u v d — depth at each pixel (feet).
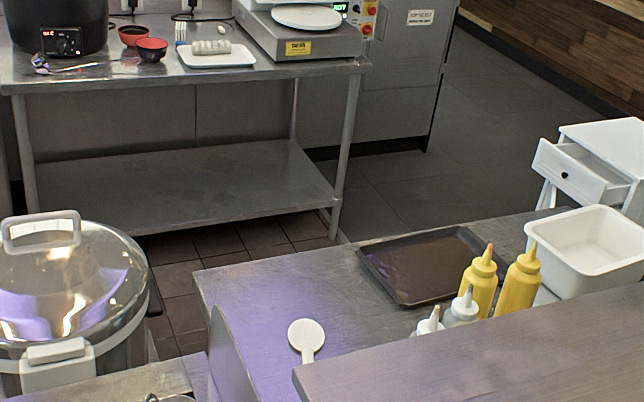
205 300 4.259
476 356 3.060
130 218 8.760
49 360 3.857
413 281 4.650
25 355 3.890
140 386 3.888
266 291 4.397
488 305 4.118
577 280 4.526
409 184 11.785
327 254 4.807
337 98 11.325
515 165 12.857
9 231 4.426
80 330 3.968
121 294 4.202
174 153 10.281
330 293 4.457
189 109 10.292
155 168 9.855
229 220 9.100
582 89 15.791
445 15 11.352
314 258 4.750
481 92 15.720
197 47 8.019
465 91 15.658
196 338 8.122
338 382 2.831
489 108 14.991
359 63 8.562
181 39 8.255
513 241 5.235
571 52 16.008
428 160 12.615
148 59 7.703
